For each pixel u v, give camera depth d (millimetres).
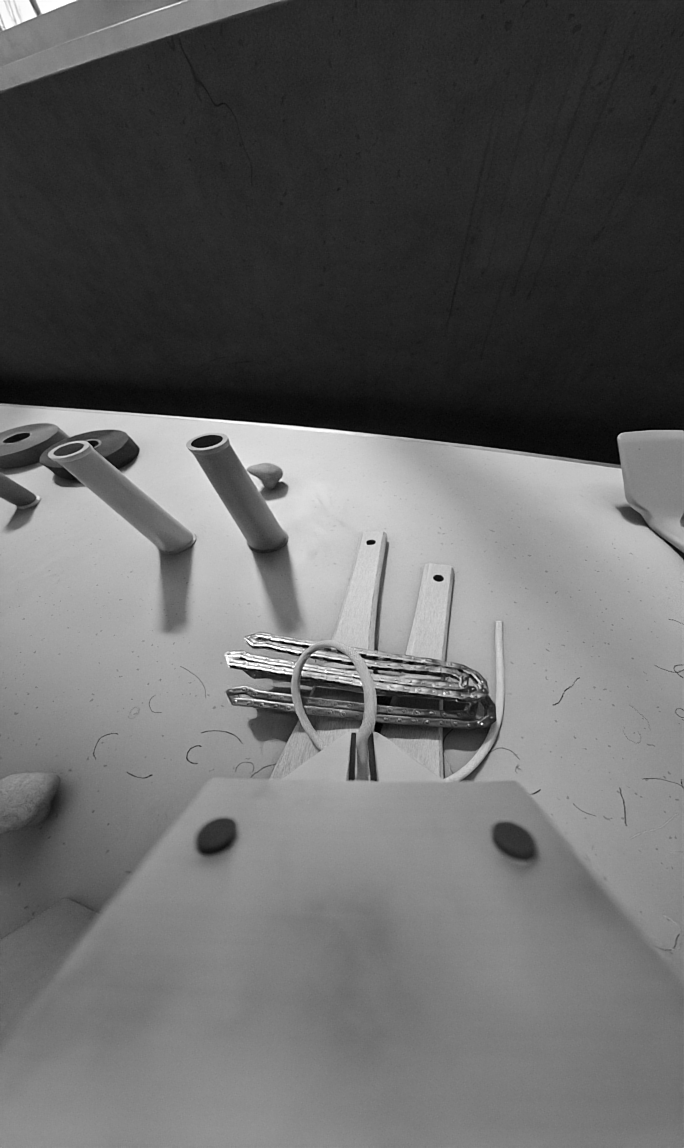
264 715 182
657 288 473
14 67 476
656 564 241
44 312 839
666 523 259
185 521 300
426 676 185
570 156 379
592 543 258
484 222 460
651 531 264
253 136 436
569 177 396
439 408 801
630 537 261
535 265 491
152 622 228
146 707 187
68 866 138
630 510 283
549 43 312
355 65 357
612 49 305
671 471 258
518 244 473
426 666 177
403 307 605
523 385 683
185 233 579
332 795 51
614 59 310
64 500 336
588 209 418
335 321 666
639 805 145
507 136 378
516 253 484
